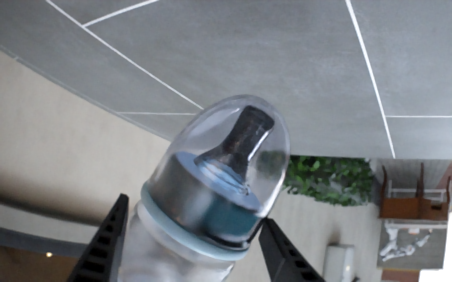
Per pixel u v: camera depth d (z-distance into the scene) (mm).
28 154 487
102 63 360
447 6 193
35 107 512
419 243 5777
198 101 455
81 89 484
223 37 275
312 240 2307
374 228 5945
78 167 626
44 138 534
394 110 388
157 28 269
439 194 7093
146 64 349
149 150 874
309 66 309
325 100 388
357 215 4066
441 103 347
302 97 388
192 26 262
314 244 2354
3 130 425
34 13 243
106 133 721
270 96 399
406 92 334
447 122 403
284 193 1821
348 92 356
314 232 2350
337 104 395
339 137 537
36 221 449
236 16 242
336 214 2985
